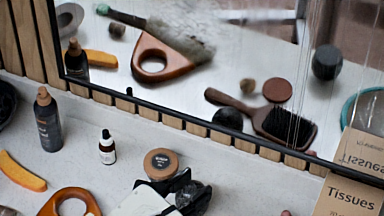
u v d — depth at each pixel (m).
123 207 1.414
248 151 1.812
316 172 1.778
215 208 1.823
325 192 1.700
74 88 1.880
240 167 1.847
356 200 1.690
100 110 1.886
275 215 1.815
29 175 1.844
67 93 1.899
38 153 1.896
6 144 1.909
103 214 1.813
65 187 1.824
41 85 1.911
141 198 1.422
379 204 1.685
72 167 1.877
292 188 1.833
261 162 1.806
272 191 1.847
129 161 1.887
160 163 1.836
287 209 1.823
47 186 1.850
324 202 1.687
